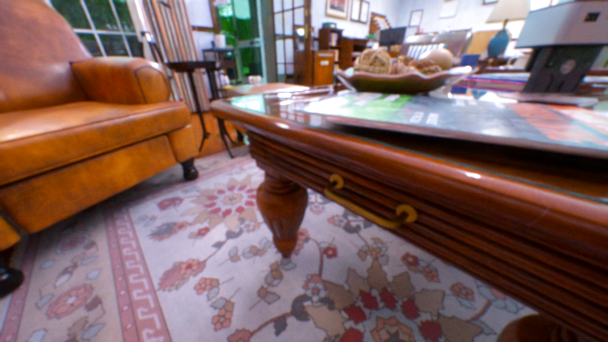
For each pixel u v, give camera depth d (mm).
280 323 507
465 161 174
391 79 347
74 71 967
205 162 1339
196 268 646
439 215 215
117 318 521
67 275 629
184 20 2280
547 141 143
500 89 620
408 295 564
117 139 714
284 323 507
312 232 777
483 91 584
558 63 434
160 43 2198
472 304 540
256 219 846
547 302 176
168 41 2276
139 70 867
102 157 705
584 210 109
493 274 199
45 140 558
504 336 267
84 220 852
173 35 2262
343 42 4034
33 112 739
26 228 571
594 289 153
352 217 849
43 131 557
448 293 567
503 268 190
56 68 920
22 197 551
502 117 203
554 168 161
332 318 516
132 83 862
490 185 133
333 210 891
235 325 504
